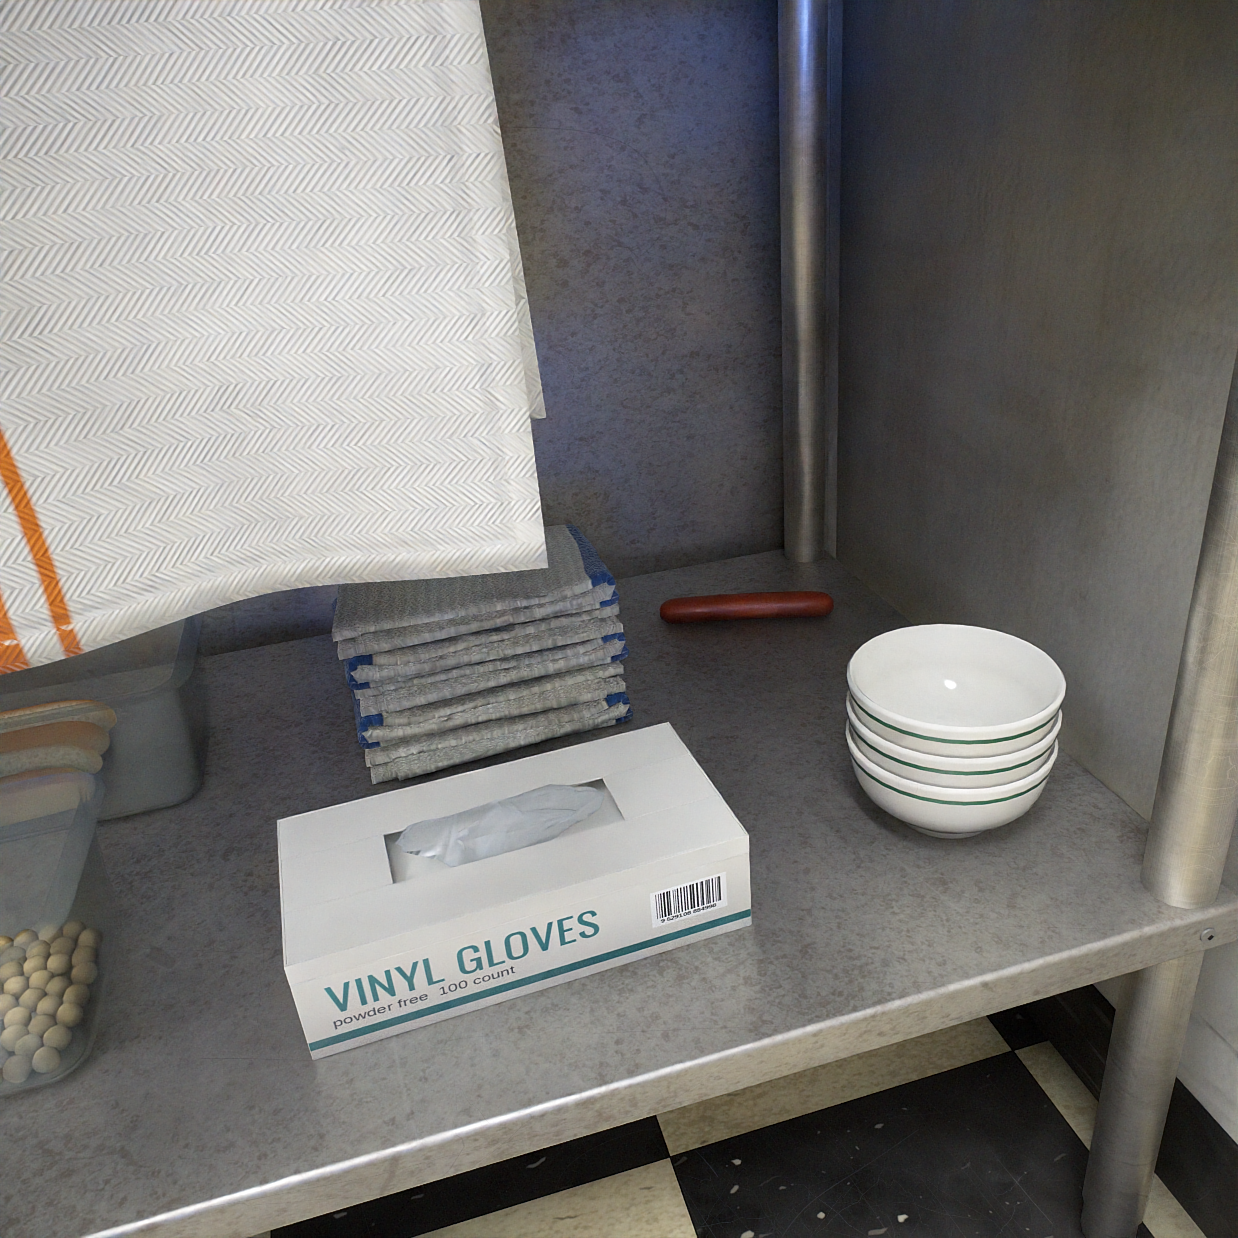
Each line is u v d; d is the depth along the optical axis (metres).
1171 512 0.636
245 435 0.262
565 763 0.640
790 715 0.787
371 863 0.569
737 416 1.022
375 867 0.566
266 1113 0.508
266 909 0.639
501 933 0.539
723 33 0.874
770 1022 0.534
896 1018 0.541
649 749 0.646
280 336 0.252
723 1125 0.843
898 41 0.826
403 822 0.600
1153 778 0.698
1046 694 0.631
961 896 0.603
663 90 0.880
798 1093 0.864
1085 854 0.627
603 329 0.951
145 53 0.223
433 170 0.238
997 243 0.752
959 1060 0.880
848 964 0.564
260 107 0.228
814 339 0.935
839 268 0.996
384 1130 0.495
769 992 0.551
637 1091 0.511
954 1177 0.788
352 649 0.706
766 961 0.571
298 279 0.245
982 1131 0.820
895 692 0.682
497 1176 0.818
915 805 0.612
